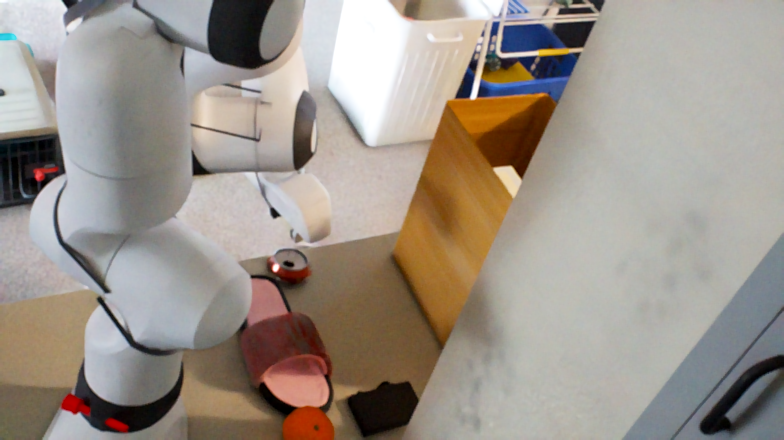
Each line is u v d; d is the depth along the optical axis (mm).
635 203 740
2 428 1101
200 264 864
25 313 1230
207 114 1052
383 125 3126
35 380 1160
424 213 1376
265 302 1315
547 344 877
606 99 750
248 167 1080
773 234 626
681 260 705
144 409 1016
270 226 2775
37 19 3233
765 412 644
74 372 1183
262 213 2808
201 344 875
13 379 1153
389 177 3096
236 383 1235
